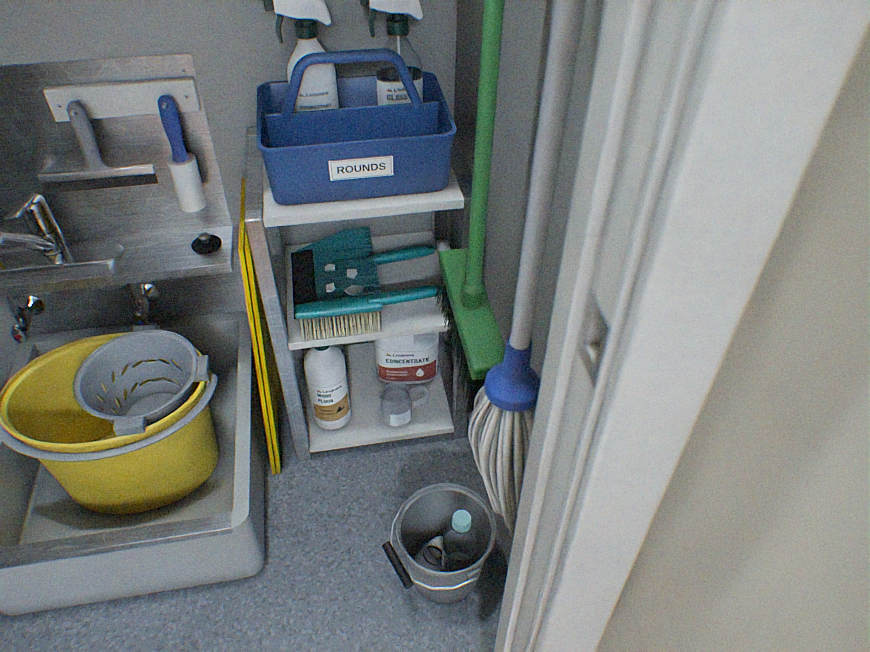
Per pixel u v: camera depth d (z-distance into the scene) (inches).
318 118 44.63
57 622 50.95
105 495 53.06
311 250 58.53
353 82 47.90
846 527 15.44
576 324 20.07
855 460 14.91
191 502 56.16
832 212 14.72
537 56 32.66
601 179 16.64
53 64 46.42
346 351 68.31
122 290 59.60
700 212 14.86
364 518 57.23
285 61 49.15
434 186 45.00
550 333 21.84
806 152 14.25
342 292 54.89
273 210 43.85
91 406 49.88
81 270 53.44
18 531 53.60
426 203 44.62
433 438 63.07
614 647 31.73
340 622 51.13
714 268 16.14
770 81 12.92
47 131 49.45
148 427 48.53
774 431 17.67
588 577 26.85
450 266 44.06
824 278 15.20
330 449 60.75
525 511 28.12
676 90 13.44
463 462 61.24
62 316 60.37
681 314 17.06
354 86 48.10
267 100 47.45
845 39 12.60
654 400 19.40
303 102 45.18
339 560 54.59
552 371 22.11
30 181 51.81
